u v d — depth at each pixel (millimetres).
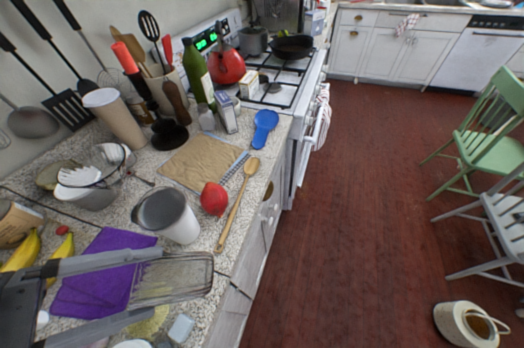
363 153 1862
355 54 2487
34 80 486
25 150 497
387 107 2365
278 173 880
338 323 1038
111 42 630
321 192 1581
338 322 1041
